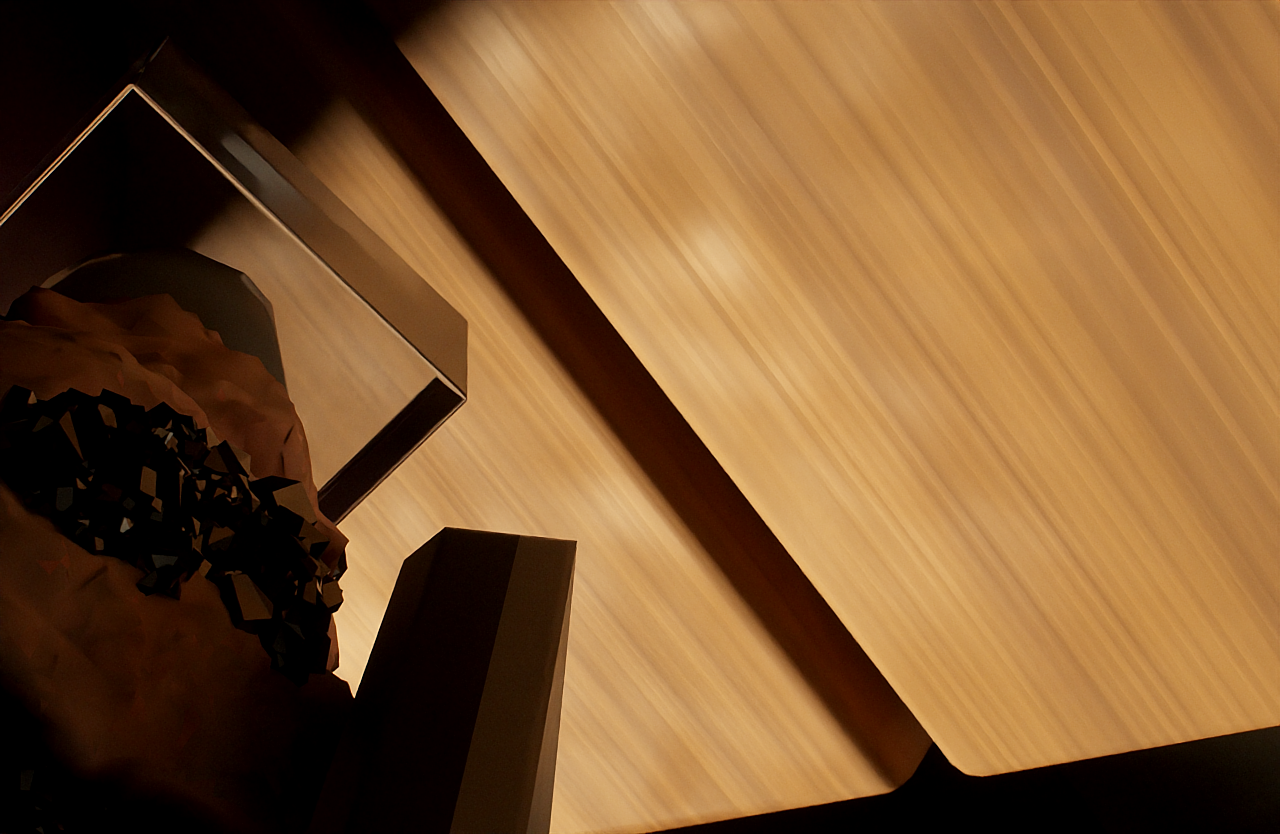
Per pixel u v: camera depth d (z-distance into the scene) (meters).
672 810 0.313
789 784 0.297
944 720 0.275
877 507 0.258
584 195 0.251
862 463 0.255
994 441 0.244
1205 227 0.215
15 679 0.116
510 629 0.123
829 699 0.284
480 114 0.251
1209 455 0.231
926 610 0.265
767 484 0.265
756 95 0.231
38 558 0.119
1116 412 0.234
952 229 0.230
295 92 0.263
